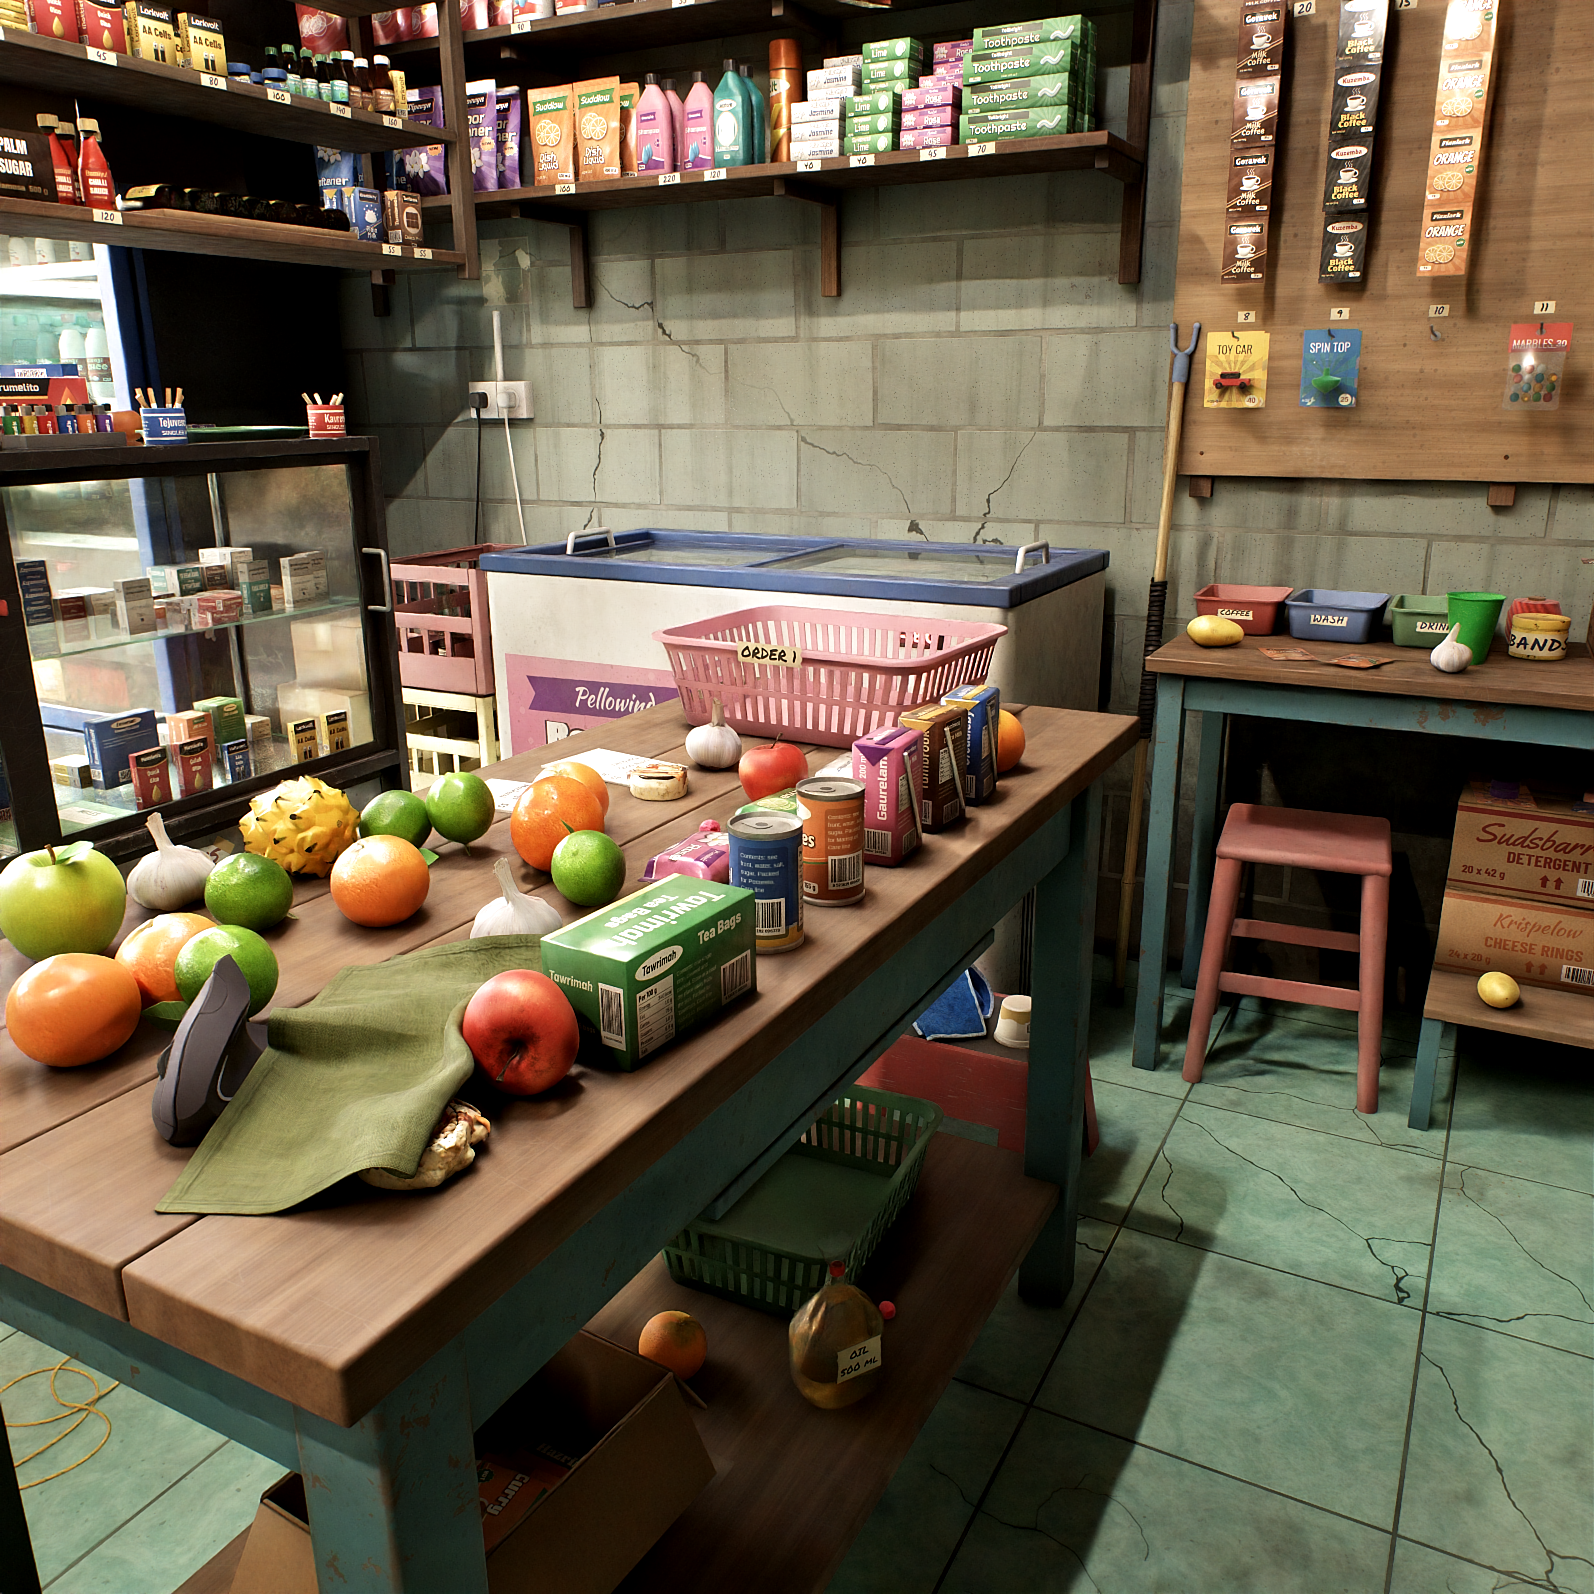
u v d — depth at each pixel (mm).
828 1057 1037
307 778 1068
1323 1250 1859
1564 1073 2335
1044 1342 1684
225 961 738
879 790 1078
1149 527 2563
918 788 1117
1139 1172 2048
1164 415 2494
